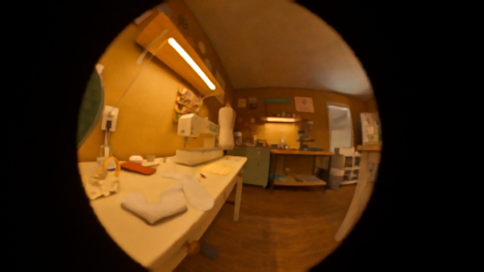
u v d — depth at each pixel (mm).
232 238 548
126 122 319
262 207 1001
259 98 2098
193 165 446
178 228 86
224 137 1047
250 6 383
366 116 760
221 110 1059
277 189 1486
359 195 210
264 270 228
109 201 66
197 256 340
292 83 1673
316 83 1388
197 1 305
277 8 331
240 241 515
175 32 255
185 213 120
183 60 475
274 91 1982
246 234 591
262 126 2044
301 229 518
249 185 1716
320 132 1575
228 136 1070
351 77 684
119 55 168
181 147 752
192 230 96
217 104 1424
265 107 1910
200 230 160
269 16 466
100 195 61
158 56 387
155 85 452
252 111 2139
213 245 463
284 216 771
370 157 193
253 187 1623
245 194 1362
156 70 425
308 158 1649
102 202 53
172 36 274
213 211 232
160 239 58
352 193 655
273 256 328
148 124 453
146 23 185
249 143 1954
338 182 960
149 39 239
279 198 1177
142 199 117
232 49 1084
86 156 115
